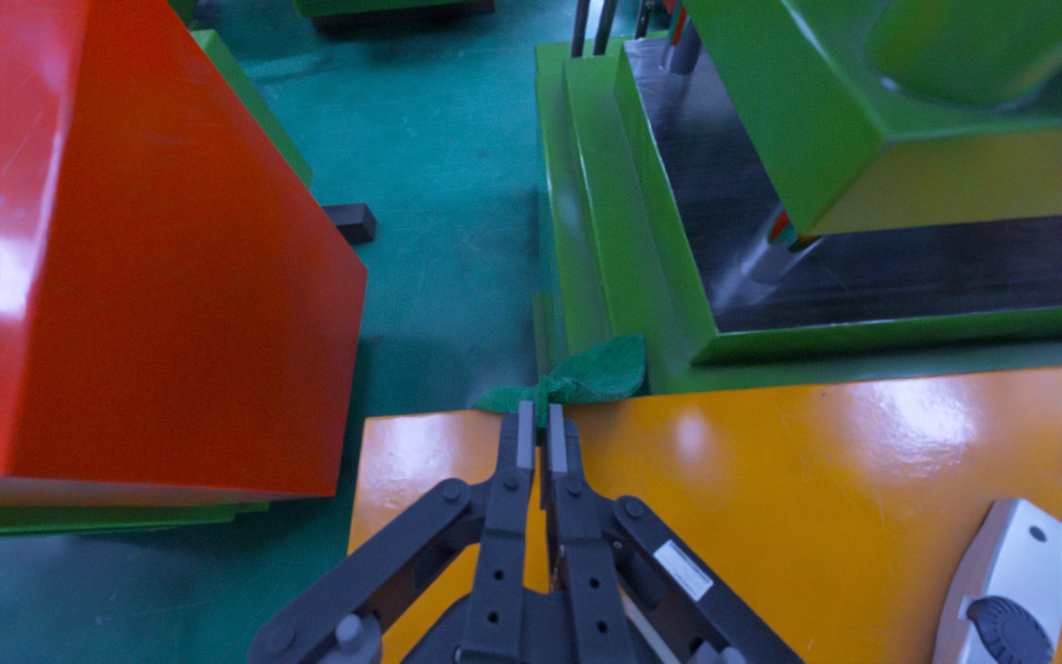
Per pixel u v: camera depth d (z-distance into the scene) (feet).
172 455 1.314
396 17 6.674
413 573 0.326
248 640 2.826
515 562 0.300
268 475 1.764
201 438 1.432
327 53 6.398
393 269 4.290
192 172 1.485
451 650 0.262
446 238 4.450
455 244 4.402
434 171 4.968
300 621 0.264
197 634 2.860
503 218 4.539
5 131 1.075
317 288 2.298
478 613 0.267
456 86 5.776
